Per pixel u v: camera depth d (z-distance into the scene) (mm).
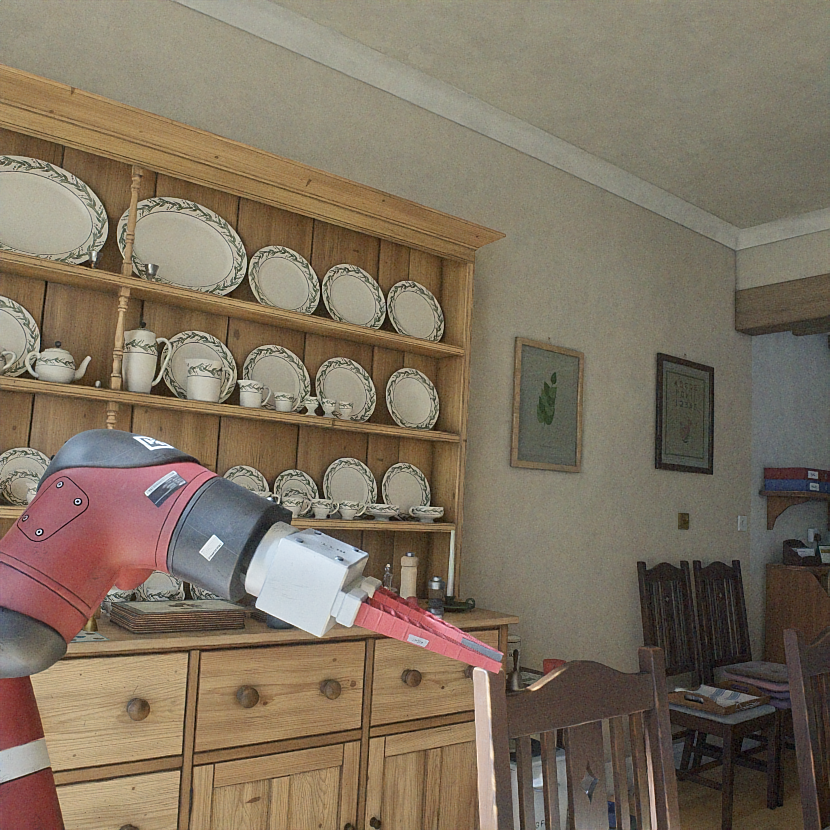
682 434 4046
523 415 3322
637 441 3821
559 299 3523
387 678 2262
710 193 3946
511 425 3279
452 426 2892
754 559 4455
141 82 2381
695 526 4095
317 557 537
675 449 3999
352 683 2187
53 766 1691
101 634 1829
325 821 2120
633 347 3843
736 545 4340
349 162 2852
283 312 2415
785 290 4222
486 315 3236
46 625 510
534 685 1123
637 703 1238
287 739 2058
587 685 1175
